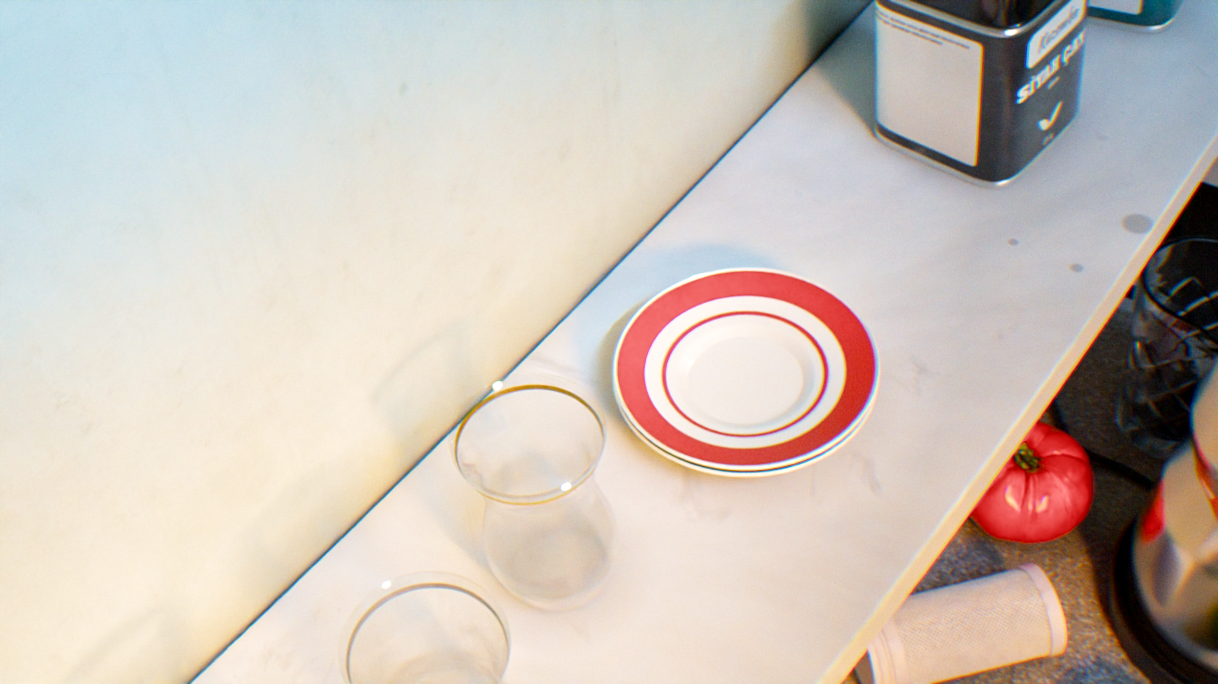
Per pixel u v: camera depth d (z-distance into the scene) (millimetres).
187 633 583
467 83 569
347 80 525
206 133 490
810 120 713
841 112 709
